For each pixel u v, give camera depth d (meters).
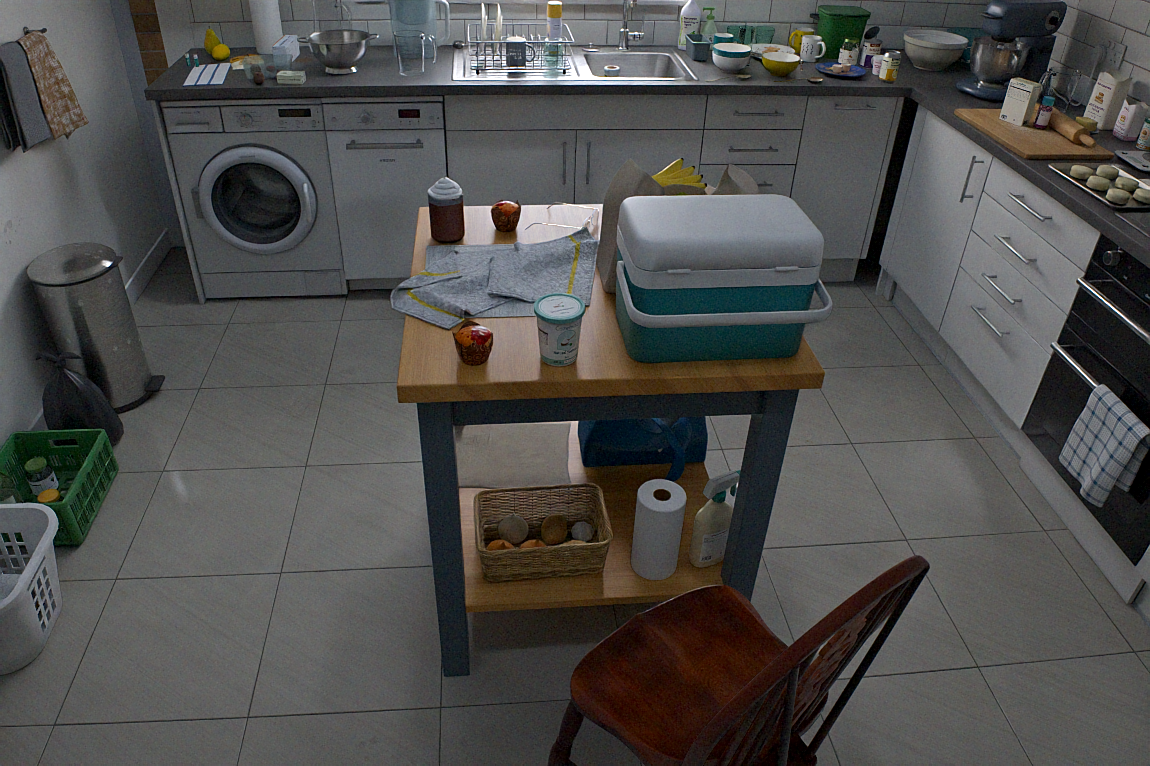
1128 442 2.102
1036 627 2.210
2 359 2.517
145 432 2.799
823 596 2.292
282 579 2.293
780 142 3.325
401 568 2.339
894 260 3.491
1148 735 1.942
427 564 2.354
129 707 1.950
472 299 1.762
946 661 2.119
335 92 3.018
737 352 1.595
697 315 1.461
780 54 3.308
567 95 3.143
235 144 3.153
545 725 1.952
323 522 2.477
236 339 3.285
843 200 3.495
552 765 1.679
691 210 1.565
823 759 1.893
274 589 2.264
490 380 1.532
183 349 3.219
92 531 2.416
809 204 3.492
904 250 3.402
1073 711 1.998
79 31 3.052
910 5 3.611
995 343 2.798
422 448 1.635
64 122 2.761
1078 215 2.309
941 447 2.837
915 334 3.442
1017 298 2.668
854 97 3.244
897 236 3.457
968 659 2.124
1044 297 2.533
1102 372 2.292
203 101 3.049
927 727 1.962
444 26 3.495
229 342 3.266
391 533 2.449
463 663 2.027
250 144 3.167
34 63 2.593
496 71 3.220
